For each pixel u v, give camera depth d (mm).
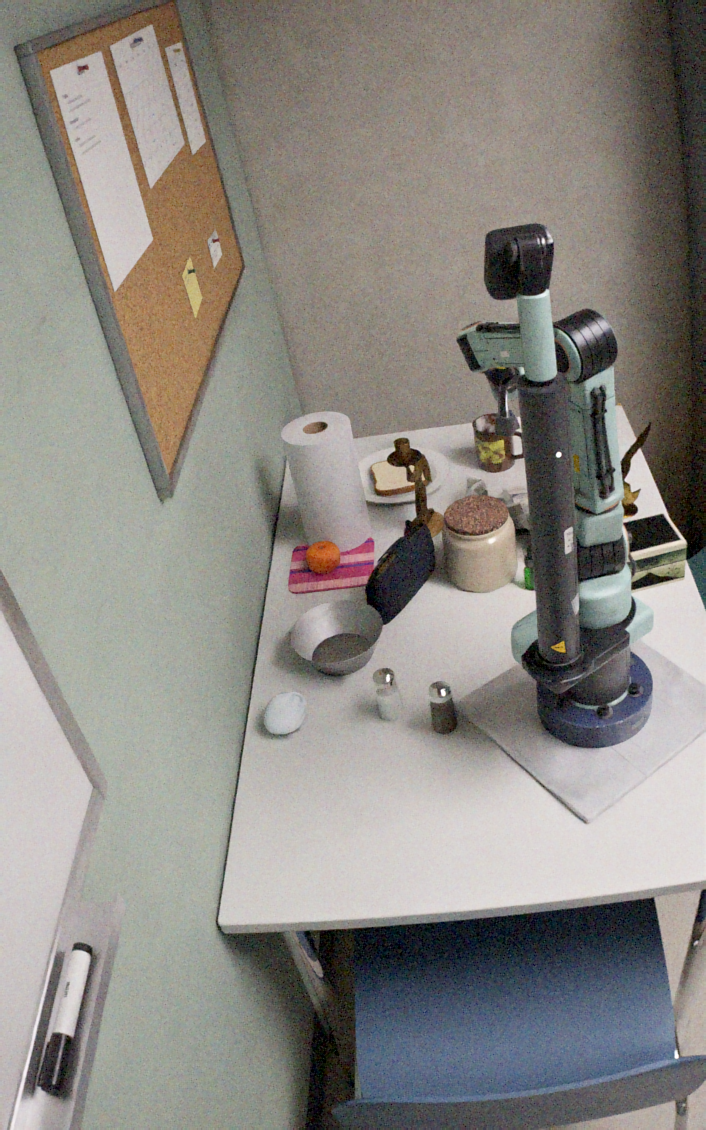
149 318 1210
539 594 1093
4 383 812
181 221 1416
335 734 1428
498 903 1134
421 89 1882
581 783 1236
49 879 755
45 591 854
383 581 1542
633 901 1362
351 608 1584
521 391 936
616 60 1786
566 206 2018
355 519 1753
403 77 1869
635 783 1214
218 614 1422
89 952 733
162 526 1212
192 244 1469
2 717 722
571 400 1008
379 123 1941
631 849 1147
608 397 995
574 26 1751
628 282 2116
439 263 2139
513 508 1729
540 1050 1226
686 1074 873
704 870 1091
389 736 1401
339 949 1925
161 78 1374
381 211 2071
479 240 2093
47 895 746
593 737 1264
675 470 2423
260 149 1999
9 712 734
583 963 1312
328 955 1894
